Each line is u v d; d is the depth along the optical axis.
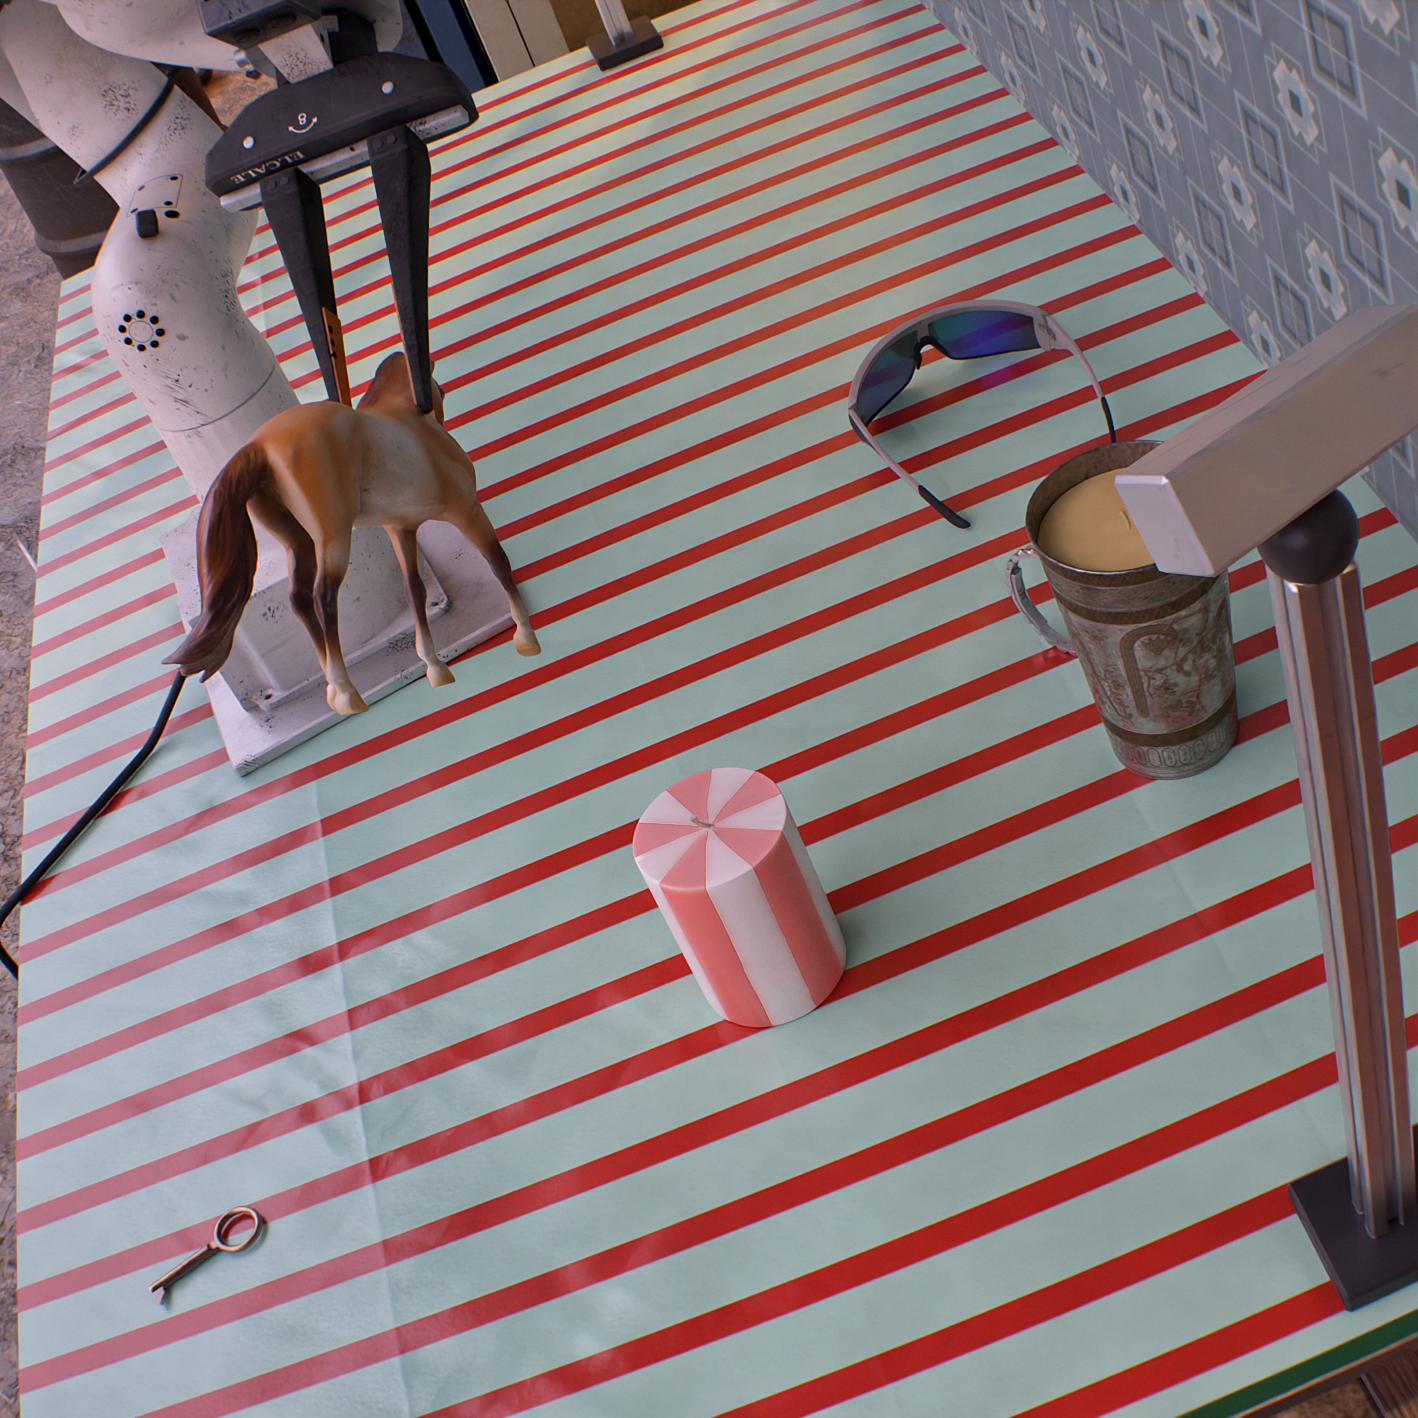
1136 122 1.166
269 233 1.686
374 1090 0.962
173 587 1.335
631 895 0.999
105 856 1.157
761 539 1.163
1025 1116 0.834
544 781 1.078
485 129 1.690
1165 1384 0.726
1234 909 0.873
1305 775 0.570
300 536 0.807
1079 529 0.881
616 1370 0.810
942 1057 0.870
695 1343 0.807
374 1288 0.878
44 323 3.655
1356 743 0.548
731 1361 0.796
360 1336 0.861
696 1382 0.794
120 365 1.075
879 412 1.213
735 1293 0.819
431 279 1.522
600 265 1.451
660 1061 0.919
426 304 0.883
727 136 1.535
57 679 1.306
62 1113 1.018
